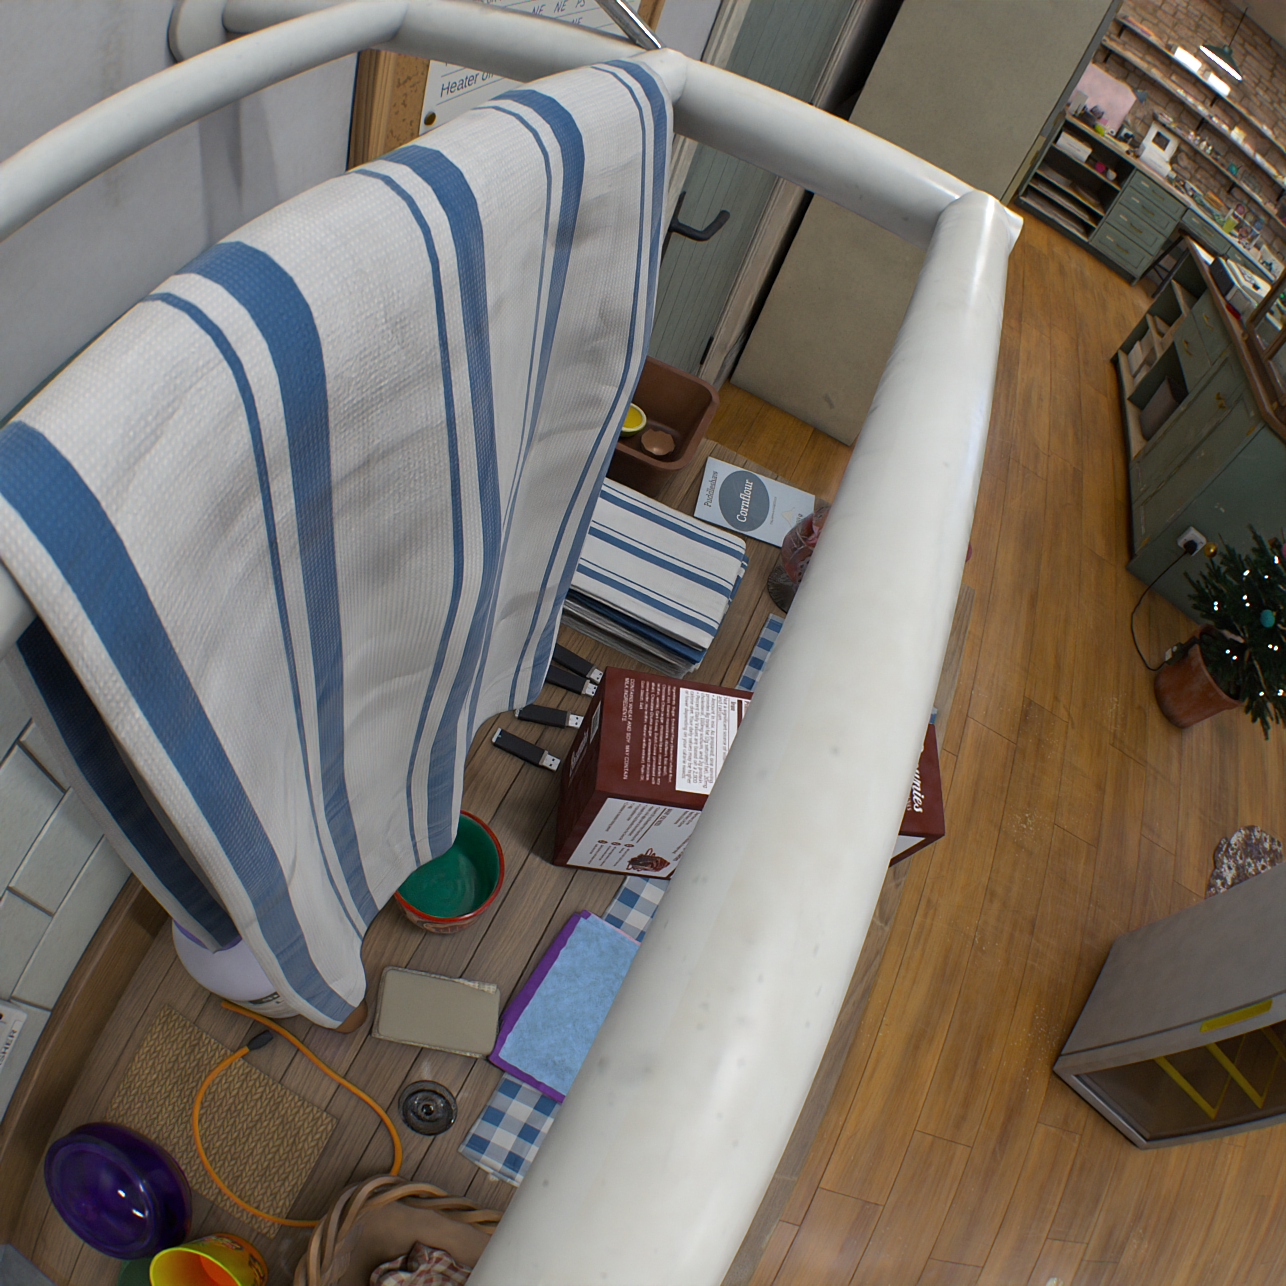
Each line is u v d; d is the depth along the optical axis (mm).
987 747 2065
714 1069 64
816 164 199
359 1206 418
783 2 896
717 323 2143
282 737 158
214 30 207
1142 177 3852
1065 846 1969
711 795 88
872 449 118
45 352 253
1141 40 3379
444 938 662
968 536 114
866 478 113
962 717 2094
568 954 666
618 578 815
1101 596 2539
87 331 273
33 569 74
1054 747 2131
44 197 122
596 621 826
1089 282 4209
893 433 118
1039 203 4505
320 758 201
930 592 99
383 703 223
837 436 2527
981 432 125
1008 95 1453
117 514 85
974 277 154
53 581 77
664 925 77
